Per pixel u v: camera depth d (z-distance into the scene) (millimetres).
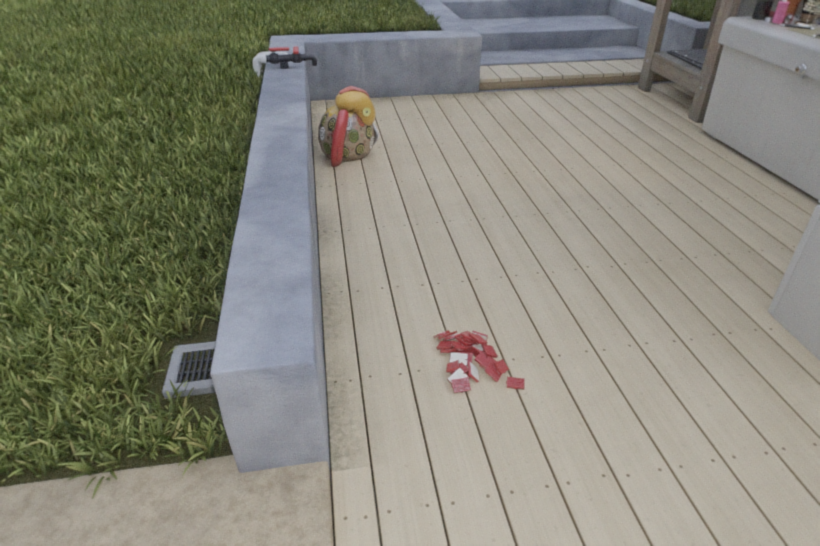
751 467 1279
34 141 2231
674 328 1681
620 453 1309
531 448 1320
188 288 1596
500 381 1498
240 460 1193
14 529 1108
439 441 1336
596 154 2771
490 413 1407
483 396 1454
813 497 1222
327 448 1273
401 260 1981
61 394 1327
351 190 2435
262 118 2184
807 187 2375
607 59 3978
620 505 1199
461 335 1577
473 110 3309
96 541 1088
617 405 1430
